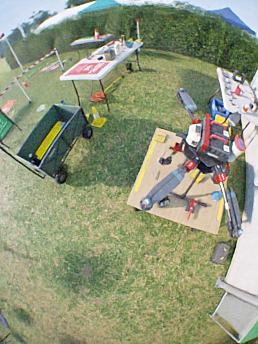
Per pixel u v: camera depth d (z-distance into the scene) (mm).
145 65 2842
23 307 976
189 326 807
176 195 1029
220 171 628
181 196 1011
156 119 2018
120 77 2594
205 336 635
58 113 1798
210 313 840
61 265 1313
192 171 1113
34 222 1552
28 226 1533
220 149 560
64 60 3806
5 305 914
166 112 2066
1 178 1912
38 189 1742
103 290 1168
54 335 784
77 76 1549
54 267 1301
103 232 1453
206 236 1302
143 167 1172
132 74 2663
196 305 941
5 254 1355
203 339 609
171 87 2355
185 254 1258
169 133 1289
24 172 1890
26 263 1313
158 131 1309
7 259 1322
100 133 2005
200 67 2753
